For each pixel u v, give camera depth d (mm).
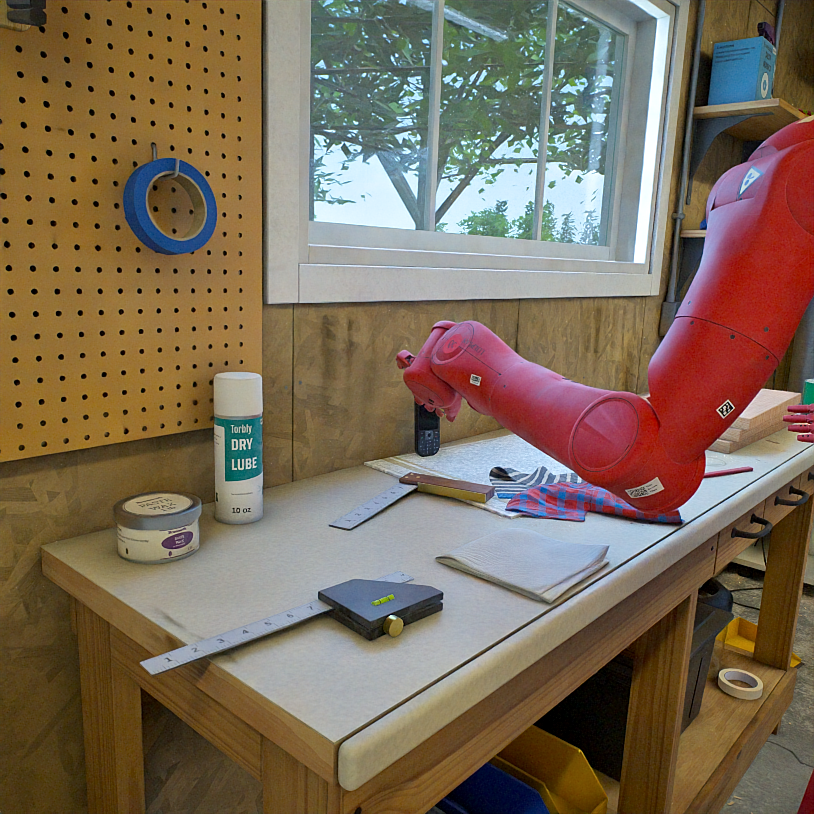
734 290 596
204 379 1006
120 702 891
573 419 678
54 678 938
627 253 2078
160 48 884
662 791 1346
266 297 1080
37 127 796
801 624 2687
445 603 783
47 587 912
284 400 1150
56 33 795
